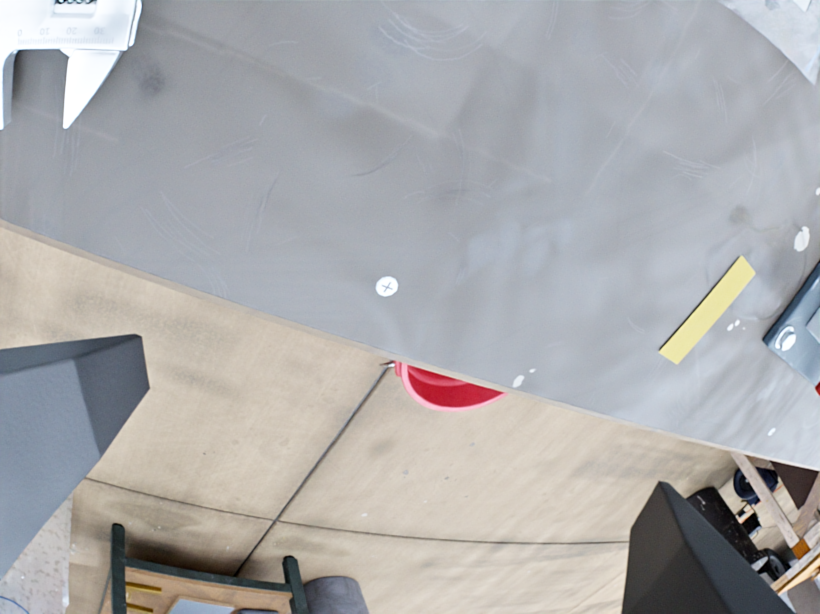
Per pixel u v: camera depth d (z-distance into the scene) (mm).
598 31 171
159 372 1346
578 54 175
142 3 129
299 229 189
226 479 1654
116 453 1473
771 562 4839
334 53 157
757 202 242
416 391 1188
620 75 184
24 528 57
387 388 1588
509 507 2205
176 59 143
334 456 1710
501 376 261
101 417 71
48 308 1144
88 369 66
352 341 230
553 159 199
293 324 217
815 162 238
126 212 167
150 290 1205
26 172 146
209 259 186
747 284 278
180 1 133
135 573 1565
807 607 3653
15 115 134
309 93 162
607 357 275
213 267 188
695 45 182
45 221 158
